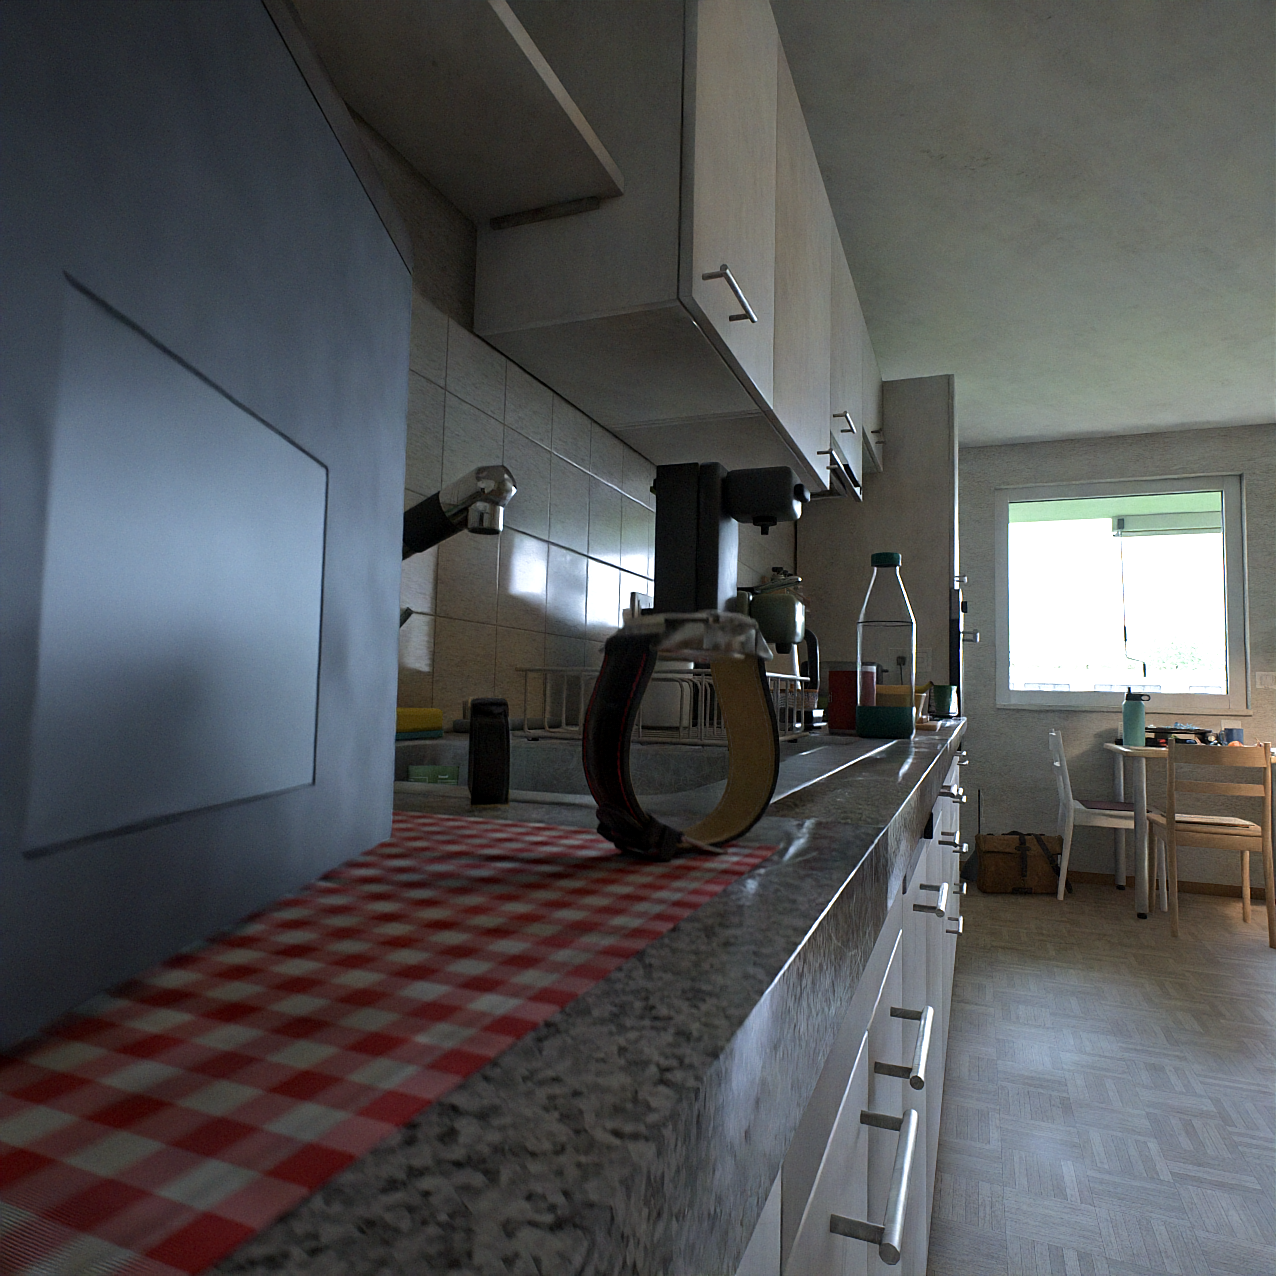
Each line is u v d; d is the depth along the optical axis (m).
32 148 0.117
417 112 0.948
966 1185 1.674
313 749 0.220
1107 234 2.656
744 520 1.394
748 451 1.712
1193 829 3.563
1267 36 1.857
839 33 1.879
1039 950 3.275
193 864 0.161
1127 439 4.616
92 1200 0.091
